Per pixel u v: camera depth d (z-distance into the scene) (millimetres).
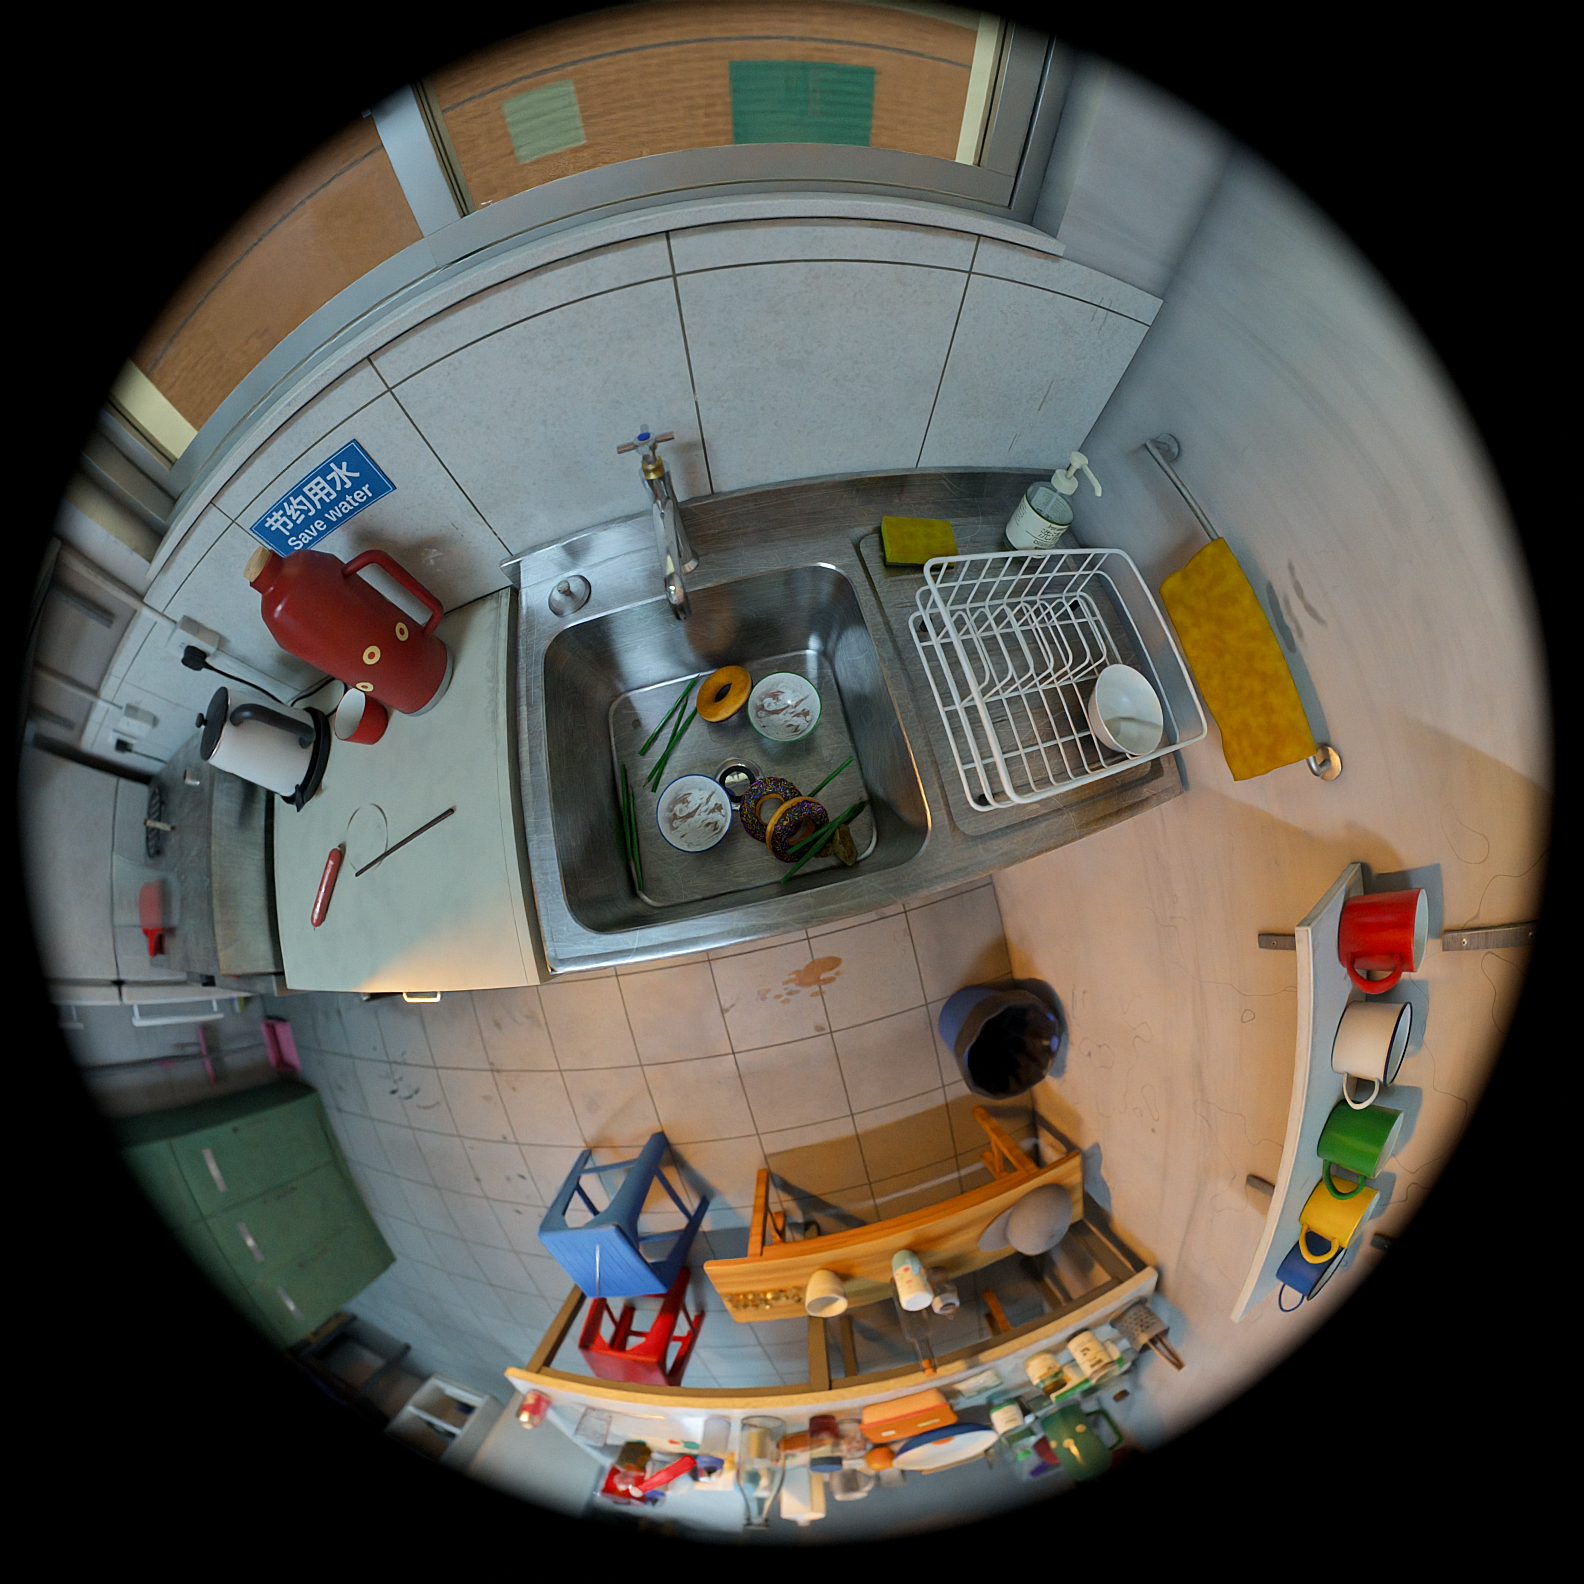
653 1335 603
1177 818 530
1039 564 581
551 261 181
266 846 466
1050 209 169
